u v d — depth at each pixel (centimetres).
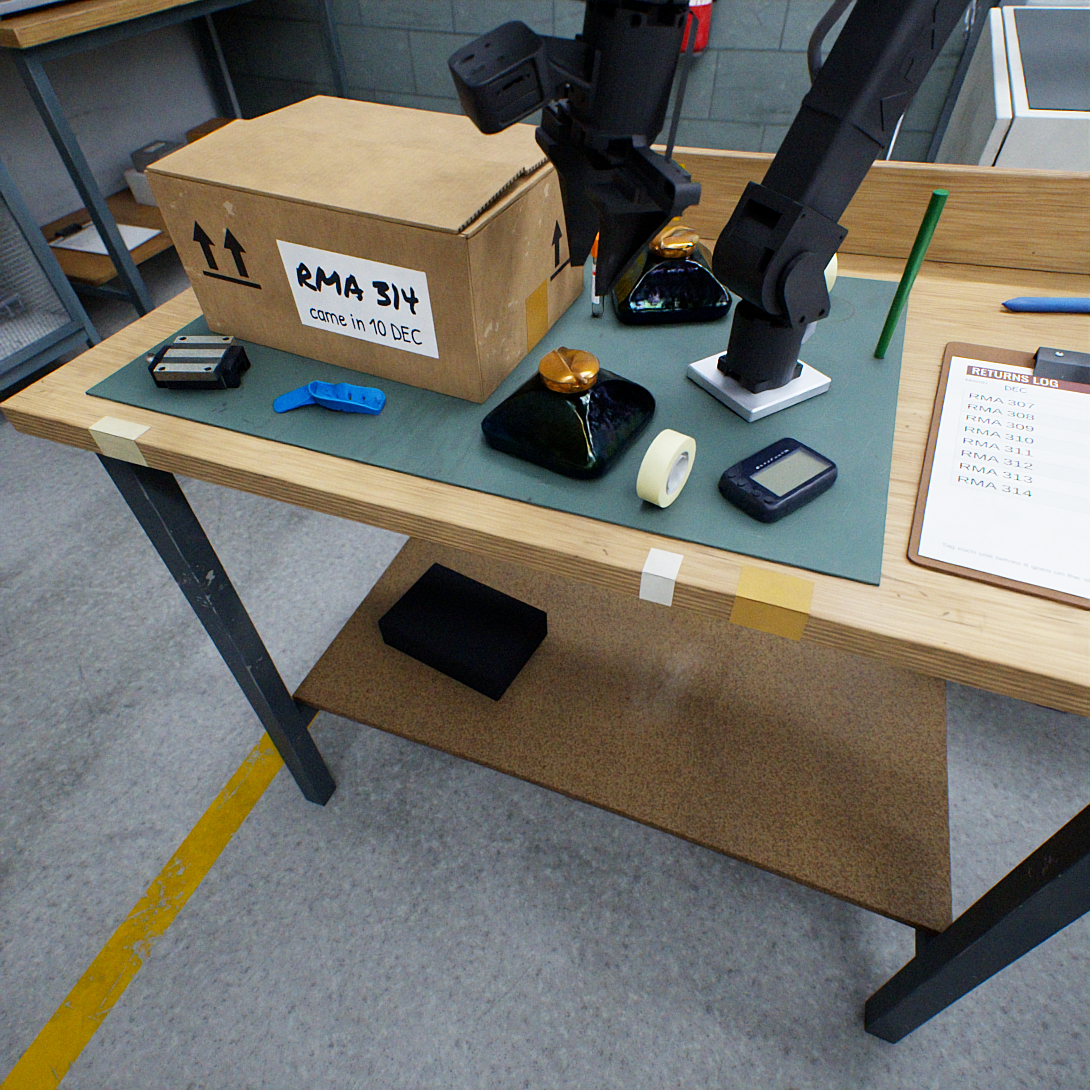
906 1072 101.8
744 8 242.5
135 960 113.2
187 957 113.2
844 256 83.4
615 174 43.2
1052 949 112.1
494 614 117.6
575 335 72.5
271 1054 104.3
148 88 289.6
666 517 53.3
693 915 115.2
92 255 242.0
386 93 302.4
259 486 59.7
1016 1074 101.8
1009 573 48.5
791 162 52.1
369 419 62.9
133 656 153.3
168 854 124.1
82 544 177.4
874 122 49.8
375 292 60.9
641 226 46.9
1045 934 70.2
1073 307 71.9
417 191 58.1
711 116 265.5
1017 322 71.7
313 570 169.6
